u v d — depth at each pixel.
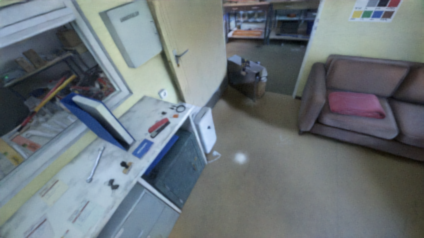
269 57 3.019
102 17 0.812
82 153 0.882
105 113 0.703
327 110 1.357
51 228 0.613
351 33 1.360
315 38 1.521
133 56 0.972
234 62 2.081
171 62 1.245
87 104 0.688
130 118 1.039
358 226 1.087
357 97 1.315
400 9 1.115
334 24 1.375
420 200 1.123
